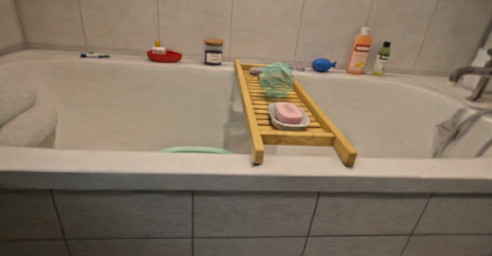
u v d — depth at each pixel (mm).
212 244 562
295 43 1170
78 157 465
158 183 462
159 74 1053
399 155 1129
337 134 561
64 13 1036
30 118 778
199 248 564
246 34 1134
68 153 473
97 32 1077
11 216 481
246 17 1104
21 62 912
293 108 629
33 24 1043
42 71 946
